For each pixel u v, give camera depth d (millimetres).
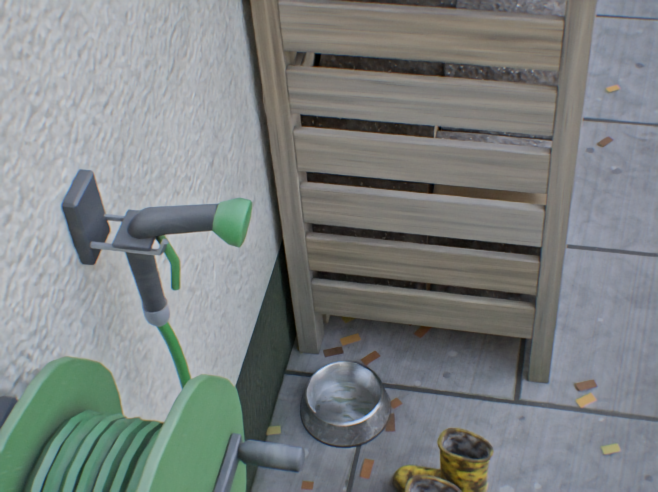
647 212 2690
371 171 2023
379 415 2293
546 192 1976
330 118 2109
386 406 2318
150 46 1451
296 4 1790
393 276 2220
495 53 1780
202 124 1696
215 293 1859
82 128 1271
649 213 2688
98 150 1322
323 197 2097
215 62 1726
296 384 2410
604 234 2651
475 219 2058
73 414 1157
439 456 2269
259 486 2246
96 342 1378
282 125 1984
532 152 1916
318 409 2353
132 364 1510
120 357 1464
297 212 2140
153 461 989
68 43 1212
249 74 1919
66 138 1232
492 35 1756
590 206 2716
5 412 1121
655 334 2440
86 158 1291
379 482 2237
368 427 2280
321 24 1808
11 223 1128
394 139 1961
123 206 1418
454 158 1960
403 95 1880
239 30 1833
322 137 1987
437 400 2361
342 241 2177
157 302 1362
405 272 2204
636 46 3121
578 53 1747
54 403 1108
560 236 2045
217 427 1163
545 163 1926
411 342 2469
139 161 1456
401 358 2441
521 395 2355
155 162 1514
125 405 1501
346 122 2104
